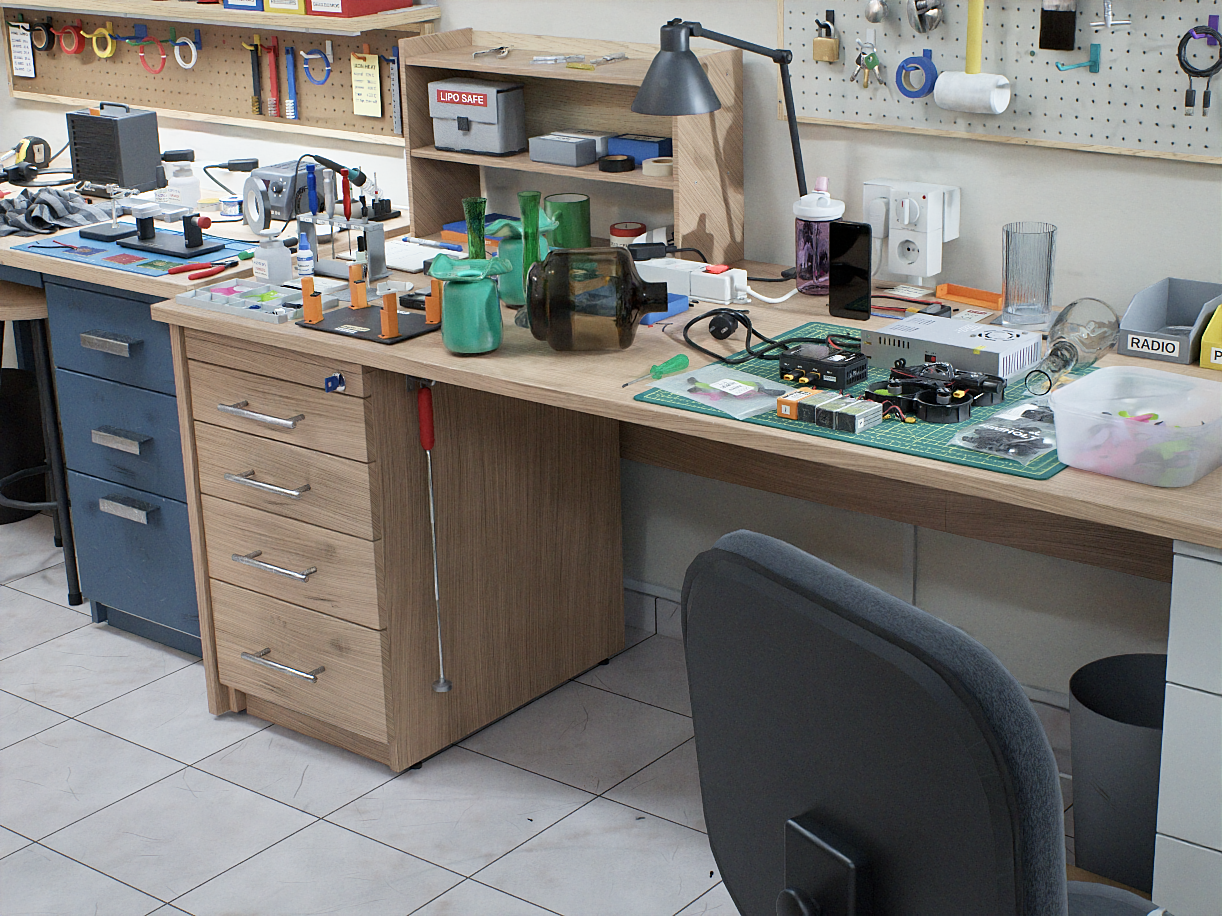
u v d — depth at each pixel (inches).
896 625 59.57
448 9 148.69
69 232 151.14
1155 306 116.96
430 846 123.60
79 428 148.85
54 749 137.15
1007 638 133.70
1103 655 129.59
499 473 133.90
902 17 124.99
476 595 134.32
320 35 156.10
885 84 127.19
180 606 147.16
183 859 122.99
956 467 97.22
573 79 133.26
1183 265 119.16
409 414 126.15
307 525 129.18
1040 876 57.31
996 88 119.82
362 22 143.18
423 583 130.00
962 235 127.62
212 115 166.08
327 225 147.18
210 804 129.34
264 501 131.16
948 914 60.08
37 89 179.30
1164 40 115.19
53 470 158.72
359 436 123.90
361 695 130.46
